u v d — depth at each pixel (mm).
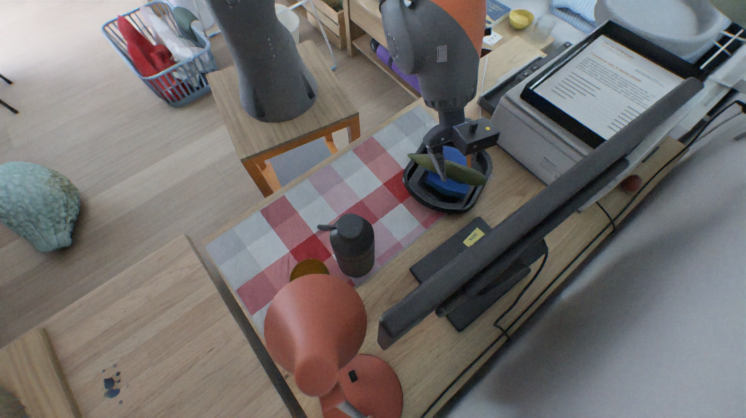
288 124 957
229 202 1599
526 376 451
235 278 690
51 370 598
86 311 661
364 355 609
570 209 397
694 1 951
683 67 726
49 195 1373
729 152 607
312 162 1404
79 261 1467
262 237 731
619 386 278
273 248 719
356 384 581
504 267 367
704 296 293
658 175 802
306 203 768
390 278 690
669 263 405
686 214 505
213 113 1851
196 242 1507
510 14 1485
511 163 818
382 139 851
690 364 237
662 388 238
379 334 370
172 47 1736
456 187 753
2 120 1831
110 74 1990
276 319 336
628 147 360
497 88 887
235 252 715
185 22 1794
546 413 331
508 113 744
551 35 1497
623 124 671
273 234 734
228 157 1717
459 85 544
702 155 751
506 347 655
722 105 1154
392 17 502
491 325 648
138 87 1942
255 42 744
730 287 275
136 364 618
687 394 216
